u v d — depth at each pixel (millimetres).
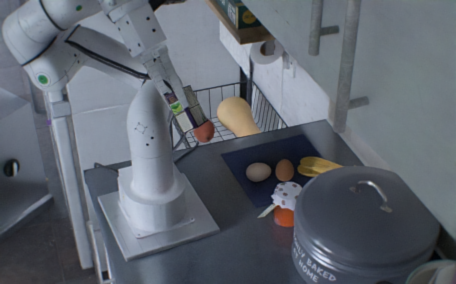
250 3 1118
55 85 1177
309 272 1198
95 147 2076
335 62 853
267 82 2043
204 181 1460
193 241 1309
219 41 2009
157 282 1221
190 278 1230
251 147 1558
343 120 701
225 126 1992
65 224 2654
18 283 2392
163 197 1283
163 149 1224
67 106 1955
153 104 1181
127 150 2126
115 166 1502
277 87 1971
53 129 2086
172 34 1938
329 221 1159
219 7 1586
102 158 2110
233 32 1488
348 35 640
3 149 2439
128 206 1303
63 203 2758
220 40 1810
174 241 1291
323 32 817
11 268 2453
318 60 910
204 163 1512
